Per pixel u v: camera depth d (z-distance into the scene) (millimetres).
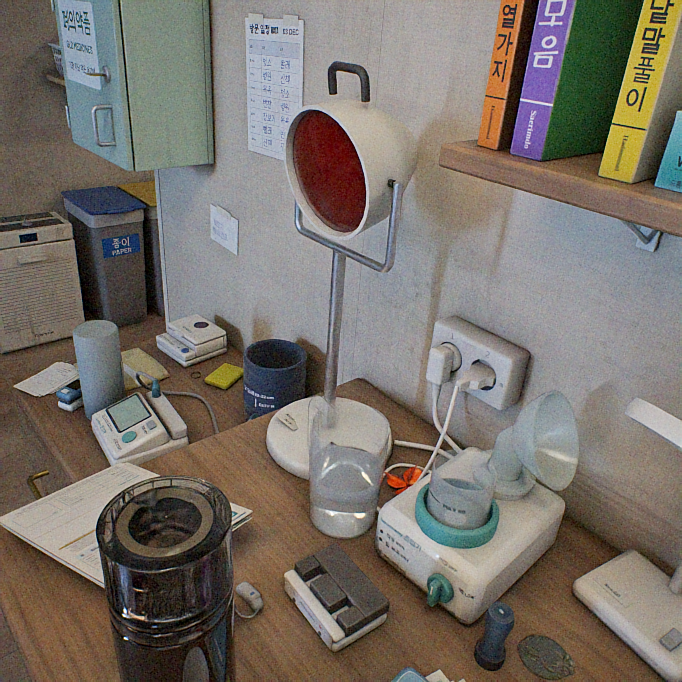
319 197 668
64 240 2404
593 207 435
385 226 858
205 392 1134
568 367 694
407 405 924
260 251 1123
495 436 806
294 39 896
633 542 690
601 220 620
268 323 1169
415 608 613
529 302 711
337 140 606
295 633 580
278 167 1012
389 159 606
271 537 681
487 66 671
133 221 2443
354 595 586
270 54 947
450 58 705
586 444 703
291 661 555
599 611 608
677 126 410
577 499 733
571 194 445
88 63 1064
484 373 732
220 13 1022
